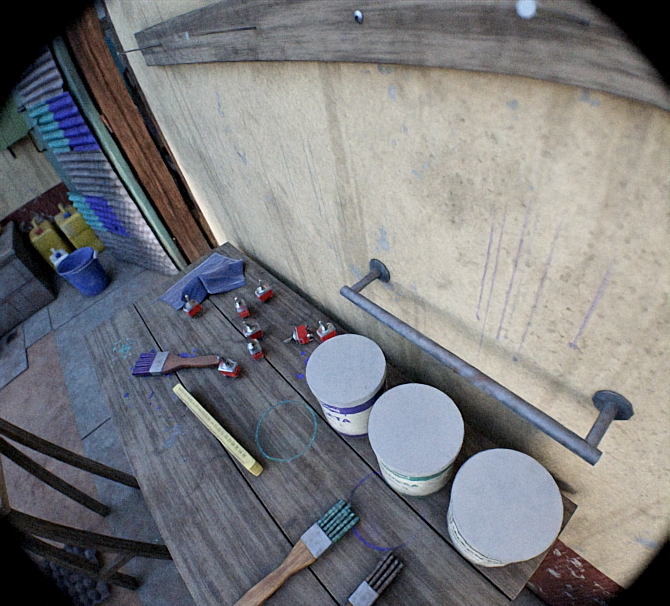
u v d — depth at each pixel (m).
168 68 0.617
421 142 0.303
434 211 0.344
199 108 0.623
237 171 0.671
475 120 0.251
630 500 0.359
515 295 0.328
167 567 1.114
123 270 2.449
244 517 0.486
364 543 0.440
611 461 0.352
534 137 0.225
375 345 0.494
